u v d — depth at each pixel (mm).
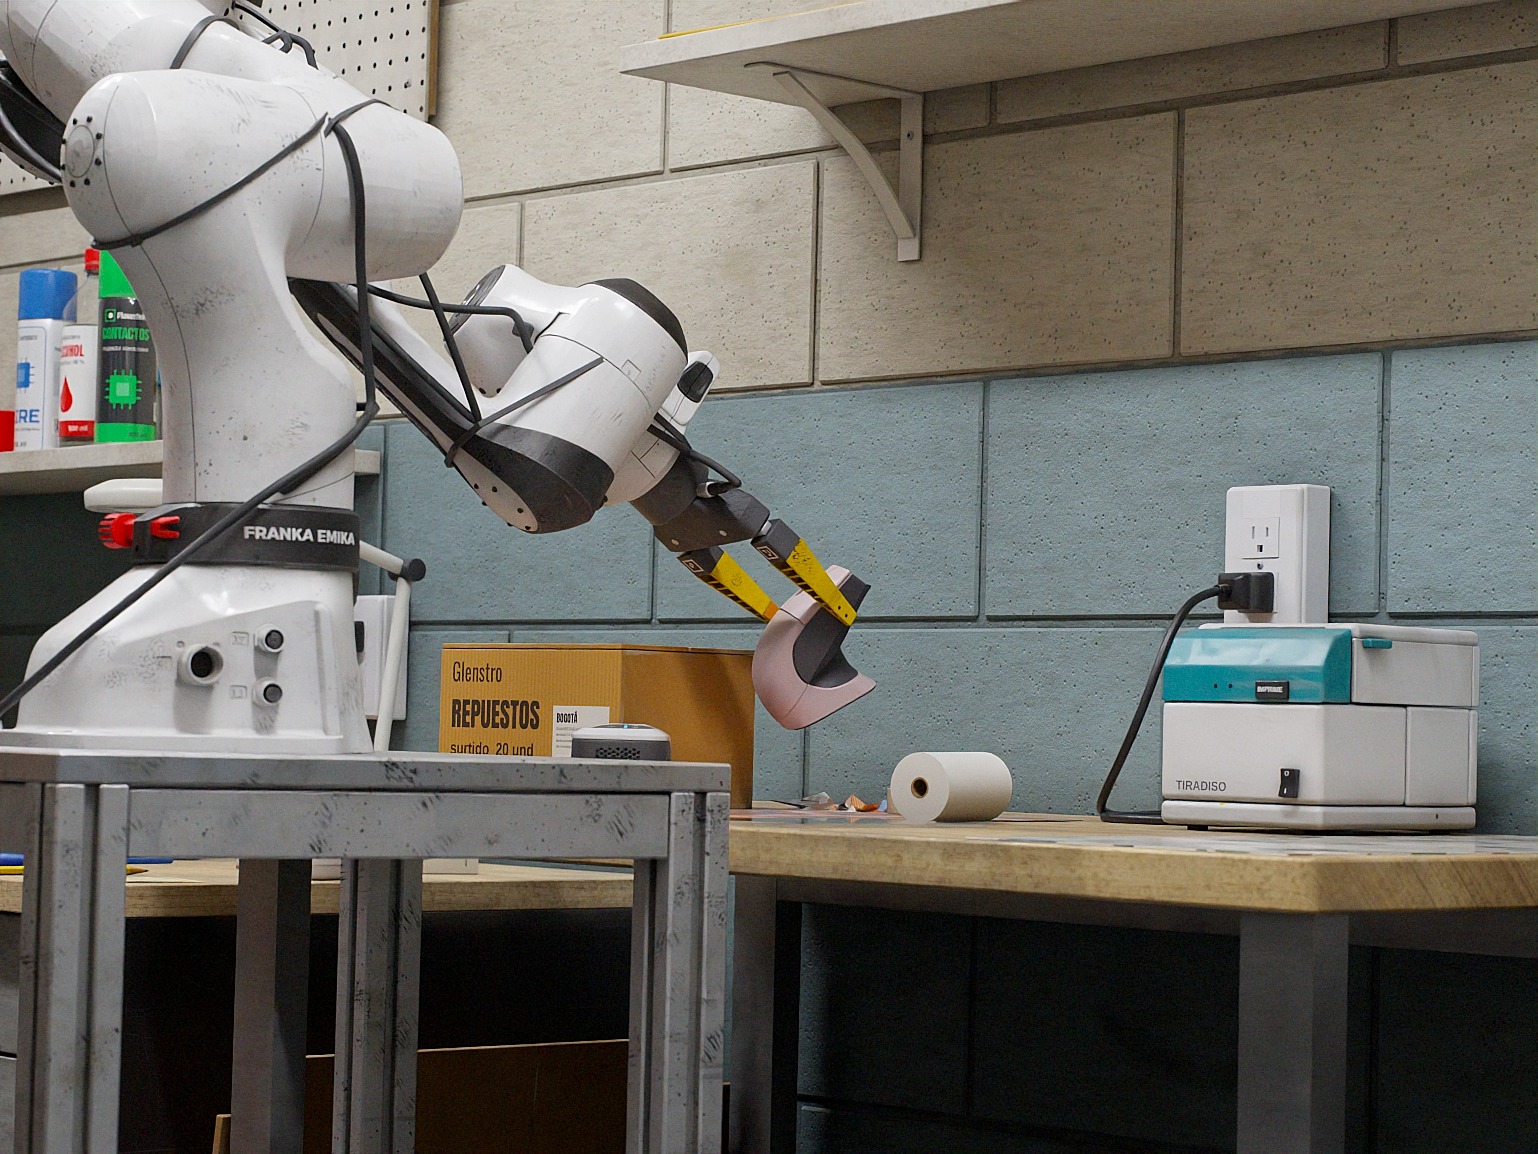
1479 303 2570
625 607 3233
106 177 2012
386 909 2322
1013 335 2901
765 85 2971
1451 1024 2557
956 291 2950
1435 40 2610
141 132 2007
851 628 3026
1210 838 2196
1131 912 2689
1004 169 2918
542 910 3033
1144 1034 2765
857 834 2149
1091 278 2843
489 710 2724
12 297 4022
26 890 1846
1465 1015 2549
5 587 4004
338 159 2081
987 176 2931
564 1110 2886
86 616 2033
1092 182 2847
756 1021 2982
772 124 3122
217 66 2158
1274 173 2712
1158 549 2779
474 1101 2823
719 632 3140
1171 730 2433
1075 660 2835
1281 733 2372
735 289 3146
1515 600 2535
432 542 3444
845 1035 3002
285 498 2054
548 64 3351
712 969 2045
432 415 2417
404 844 1936
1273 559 2649
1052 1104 2830
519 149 3376
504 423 2409
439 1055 2796
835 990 3014
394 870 2334
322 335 3591
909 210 2989
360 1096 2312
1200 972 2728
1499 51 2573
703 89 3190
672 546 2647
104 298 3560
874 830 2218
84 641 2000
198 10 2179
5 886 2803
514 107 3385
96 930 1832
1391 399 2622
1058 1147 2824
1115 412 2817
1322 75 2686
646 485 2551
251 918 2657
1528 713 2523
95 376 3685
